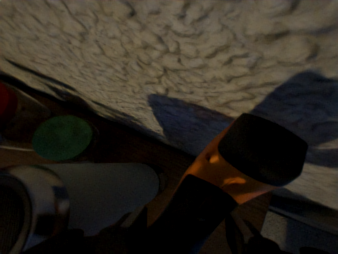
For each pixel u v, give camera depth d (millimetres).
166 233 99
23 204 99
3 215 100
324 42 59
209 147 113
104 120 422
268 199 344
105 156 347
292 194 342
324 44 60
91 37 110
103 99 238
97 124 369
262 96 97
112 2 76
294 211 379
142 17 78
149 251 96
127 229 92
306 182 223
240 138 89
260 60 76
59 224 102
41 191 103
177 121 198
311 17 54
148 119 244
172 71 109
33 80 313
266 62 75
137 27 85
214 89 109
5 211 101
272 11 56
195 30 74
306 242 694
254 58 76
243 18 62
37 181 107
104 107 285
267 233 888
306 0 50
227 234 113
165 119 210
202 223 101
